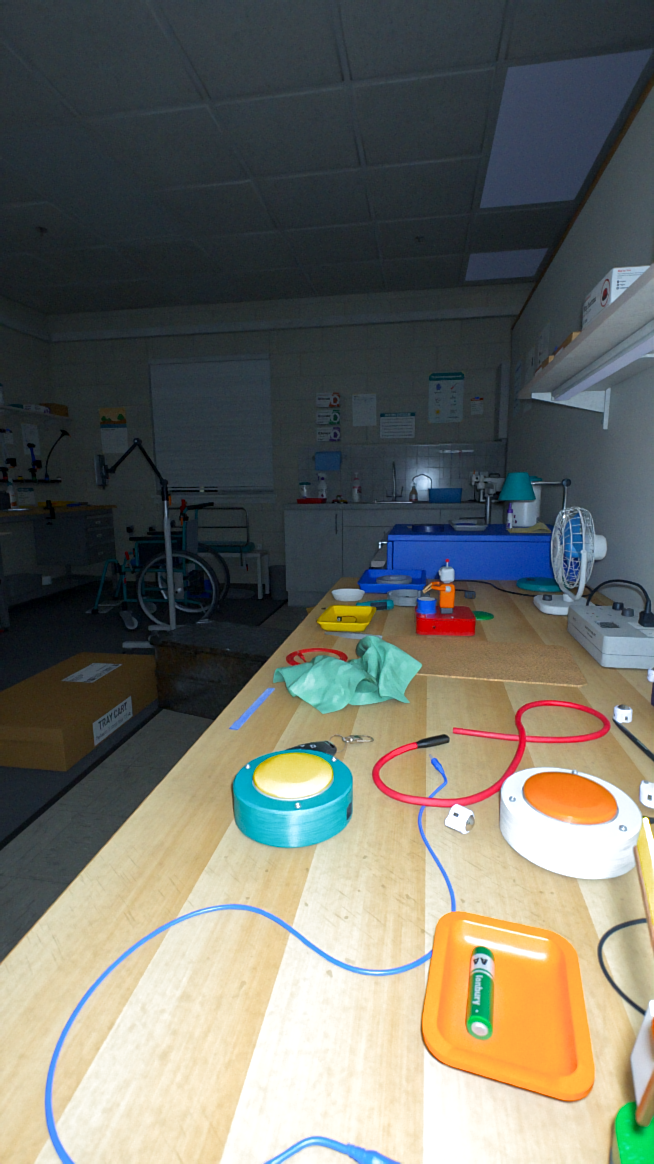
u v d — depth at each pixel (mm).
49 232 3545
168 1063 288
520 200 3217
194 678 2508
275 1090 275
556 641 1045
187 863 441
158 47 2057
